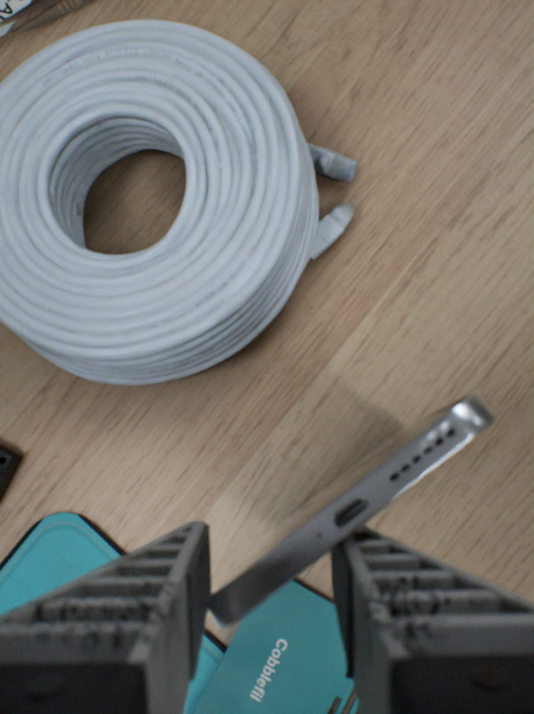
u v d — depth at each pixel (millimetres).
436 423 127
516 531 273
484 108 307
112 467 304
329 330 300
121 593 114
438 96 312
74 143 283
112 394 310
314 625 273
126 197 327
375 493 127
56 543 299
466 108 309
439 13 319
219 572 288
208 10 338
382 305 298
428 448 129
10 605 297
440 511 279
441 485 281
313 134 318
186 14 340
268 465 293
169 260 256
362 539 143
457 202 302
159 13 342
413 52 318
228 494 294
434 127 309
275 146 256
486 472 279
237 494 293
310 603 275
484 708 71
